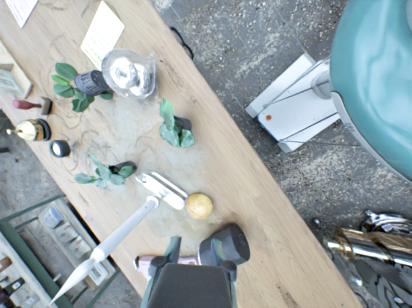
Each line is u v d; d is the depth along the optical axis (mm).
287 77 859
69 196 493
